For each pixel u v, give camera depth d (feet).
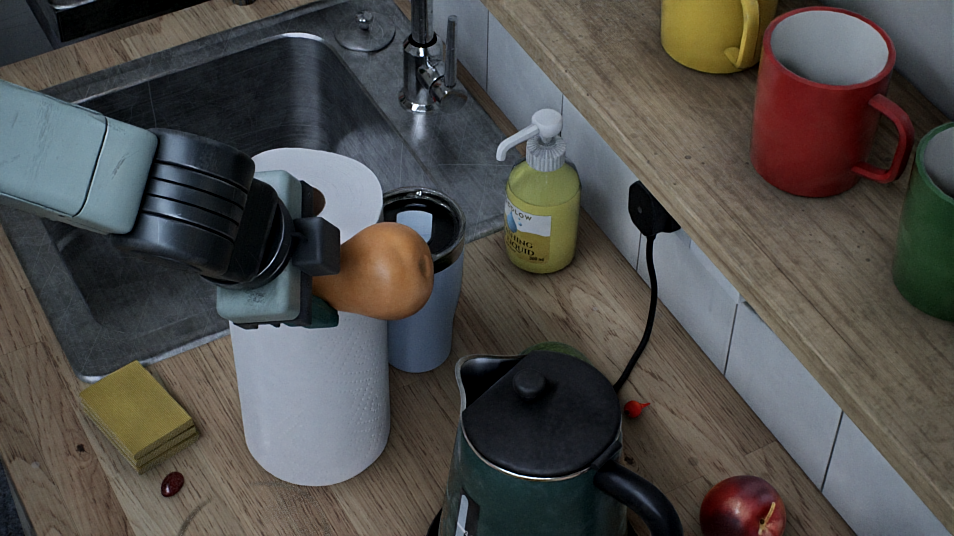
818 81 3.641
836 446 4.680
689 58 3.825
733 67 3.824
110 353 5.175
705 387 5.125
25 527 7.607
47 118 3.068
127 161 3.141
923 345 3.289
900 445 3.123
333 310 3.926
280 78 6.367
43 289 5.348
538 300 5.362
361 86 6.065
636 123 3.726
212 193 3.201
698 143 3.684
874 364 3.254
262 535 4.732
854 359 3.263
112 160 3.125
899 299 3.373
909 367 3.250
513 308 5.337
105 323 6.014
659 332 5.276
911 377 3.233
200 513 4.780
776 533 4.589
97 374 5.110
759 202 3.559
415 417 5.031
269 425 4.699
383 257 3.817
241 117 6.388
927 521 4.387
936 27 3.701
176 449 4.912
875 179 3.472
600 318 5.313
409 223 4.858
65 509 4.781
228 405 5.052
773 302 3.367
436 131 5.894
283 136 6.544
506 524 4.150
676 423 5.028
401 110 5.968
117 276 6.173
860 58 3.546
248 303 3.569
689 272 5.114
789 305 3.358
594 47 3.906
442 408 5.056
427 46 5.927
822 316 3.339
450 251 4.767
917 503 4.401
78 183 3.094
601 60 3.874
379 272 3.810
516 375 4.115
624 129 3.712
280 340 4.401
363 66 6.131
